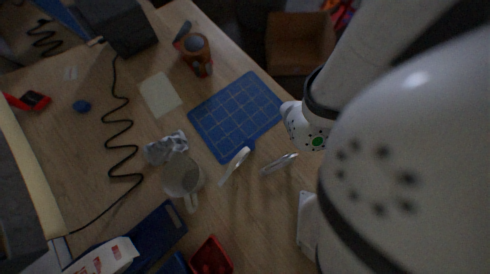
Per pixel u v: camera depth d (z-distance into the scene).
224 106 0.541
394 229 0.067
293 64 1.582
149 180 0.459
